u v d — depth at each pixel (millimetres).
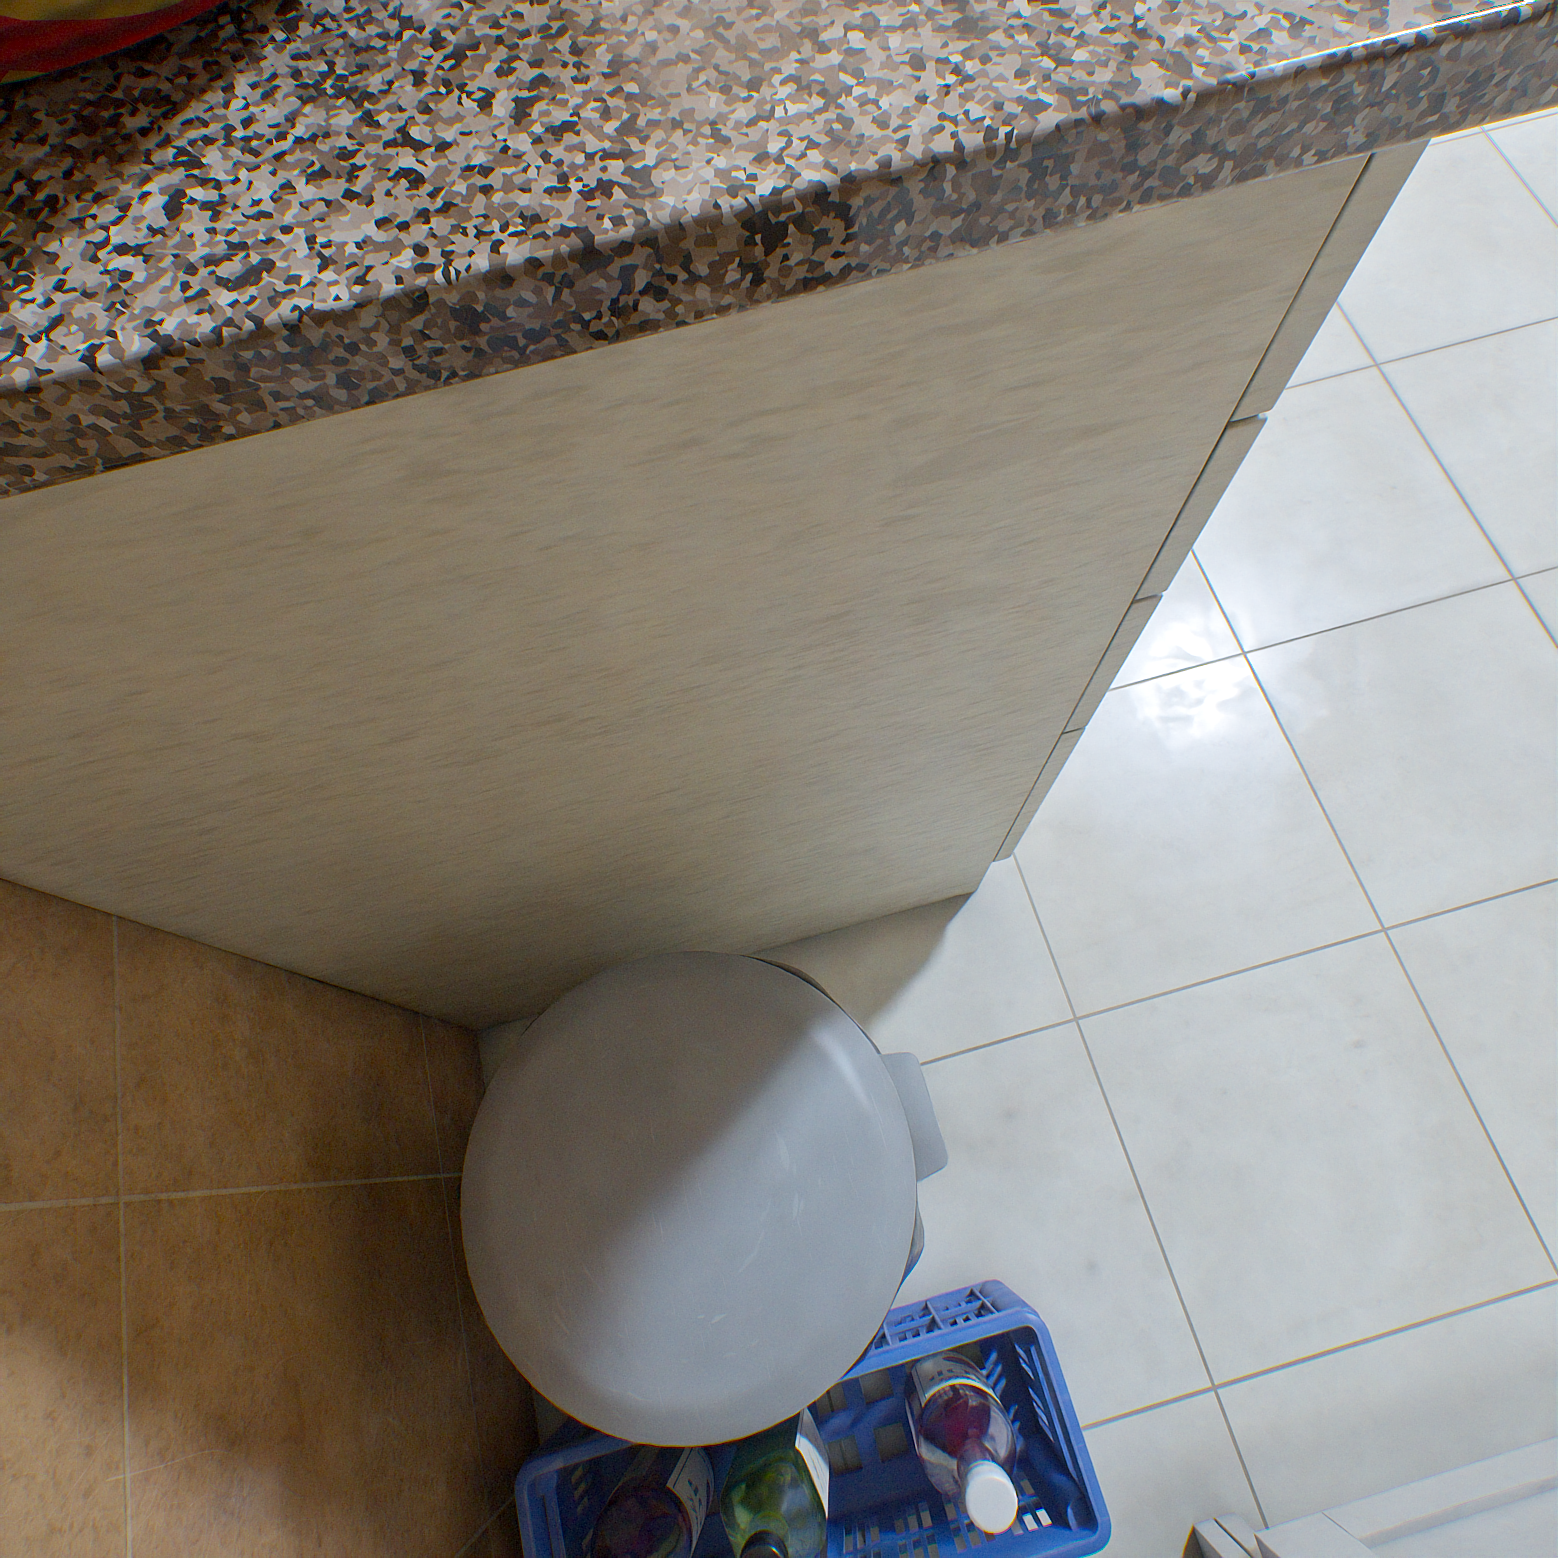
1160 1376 880
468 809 506
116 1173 463
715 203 211
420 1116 824
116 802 406
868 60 225
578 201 214
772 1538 613
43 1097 433
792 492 338
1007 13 228
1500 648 1112
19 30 215
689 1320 548
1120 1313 899
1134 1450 861
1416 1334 881
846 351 285
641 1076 595
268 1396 529
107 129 230
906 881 919
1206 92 217
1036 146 216
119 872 465
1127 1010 994
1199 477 404
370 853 524
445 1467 701
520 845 572
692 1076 592
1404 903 1017
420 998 832
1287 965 1001
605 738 473
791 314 267
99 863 451
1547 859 1025
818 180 212
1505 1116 940
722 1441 544
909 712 545
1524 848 1030
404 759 438
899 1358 722
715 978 623
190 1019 551
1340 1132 943
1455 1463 846
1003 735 621
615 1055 603
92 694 336
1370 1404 864
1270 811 1059
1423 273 1310
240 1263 536
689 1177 570
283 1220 587
